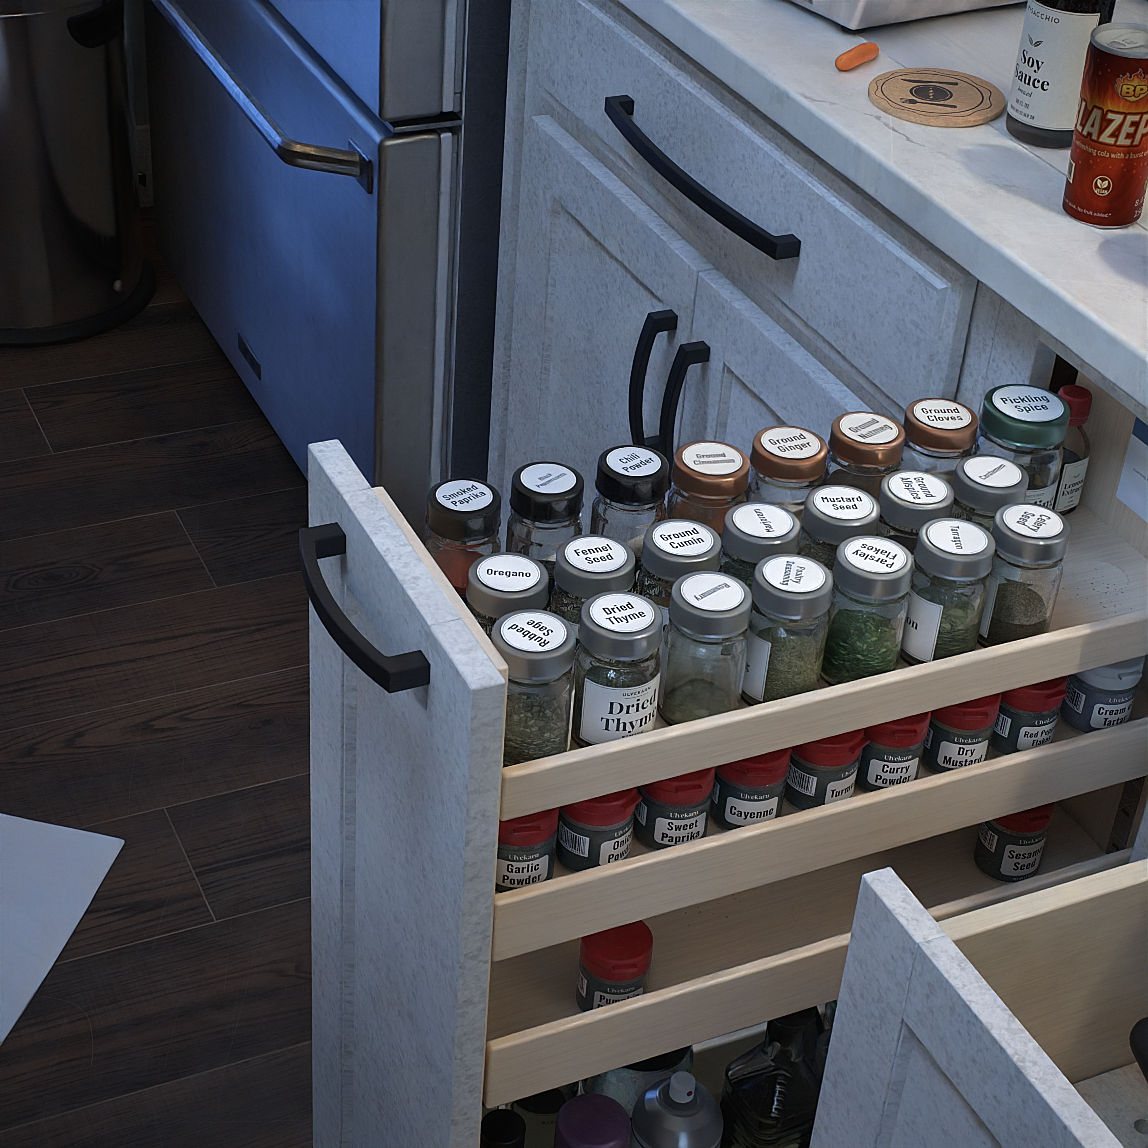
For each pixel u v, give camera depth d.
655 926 1.391
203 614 2.497
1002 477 1.287
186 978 2.012
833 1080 1.234
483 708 1.043
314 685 1.300
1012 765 1.309
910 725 1.270
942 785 1.289
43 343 2.999
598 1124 1.390
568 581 1.179
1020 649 1.250
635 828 1.251
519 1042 1.250
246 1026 1.967
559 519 1.207
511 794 1.130
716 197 1.656
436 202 2.152
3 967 2.004
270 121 2.196
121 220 3.017
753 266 1.677
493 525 1.191
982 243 1.356
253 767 2.273
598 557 1.186
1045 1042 1.269
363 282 2.217
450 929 1.140
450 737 1.077
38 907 2.073
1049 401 1.342
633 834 1.259
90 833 2.166
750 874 1.256
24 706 2.333
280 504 2.704
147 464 2.762
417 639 1.096
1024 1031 1.065
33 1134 1.847
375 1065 1.379
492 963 1.353
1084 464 1.397
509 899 1.178
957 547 1.219
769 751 1.202
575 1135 1.381
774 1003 1.338
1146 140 1.338
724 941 1.383
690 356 1.766
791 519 1.232
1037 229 1.366
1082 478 1.404
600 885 1.202
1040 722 1.321
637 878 1.213
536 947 1.208
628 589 1.188
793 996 1.343
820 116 1.506
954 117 1.500
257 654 2.439
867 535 1.225
